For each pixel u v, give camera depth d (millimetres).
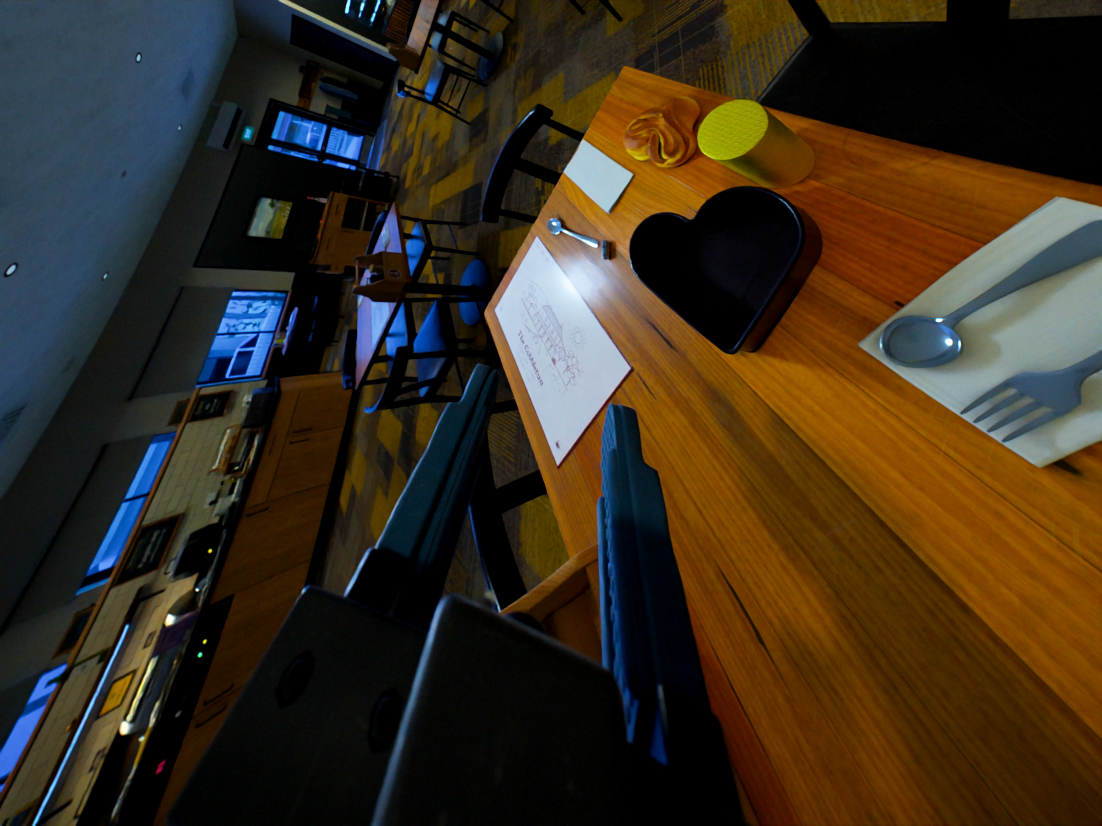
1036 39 556
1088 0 832
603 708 56
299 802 61
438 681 55
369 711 67
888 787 366
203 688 3438
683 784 66
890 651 368
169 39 4802
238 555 3627
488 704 54
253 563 3674
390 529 95
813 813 397
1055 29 548
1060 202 339
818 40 753
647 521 106
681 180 622
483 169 3040
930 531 357
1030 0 881
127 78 4124
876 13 1070
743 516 458
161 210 6291
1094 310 320
